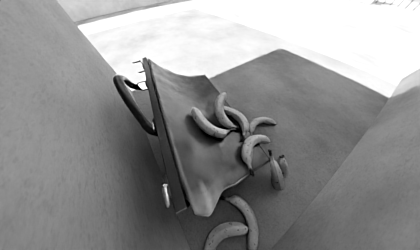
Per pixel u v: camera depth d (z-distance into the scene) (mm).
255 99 615
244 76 737
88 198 137
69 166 137
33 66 155
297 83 675
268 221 328
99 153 196
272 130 502
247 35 1131
